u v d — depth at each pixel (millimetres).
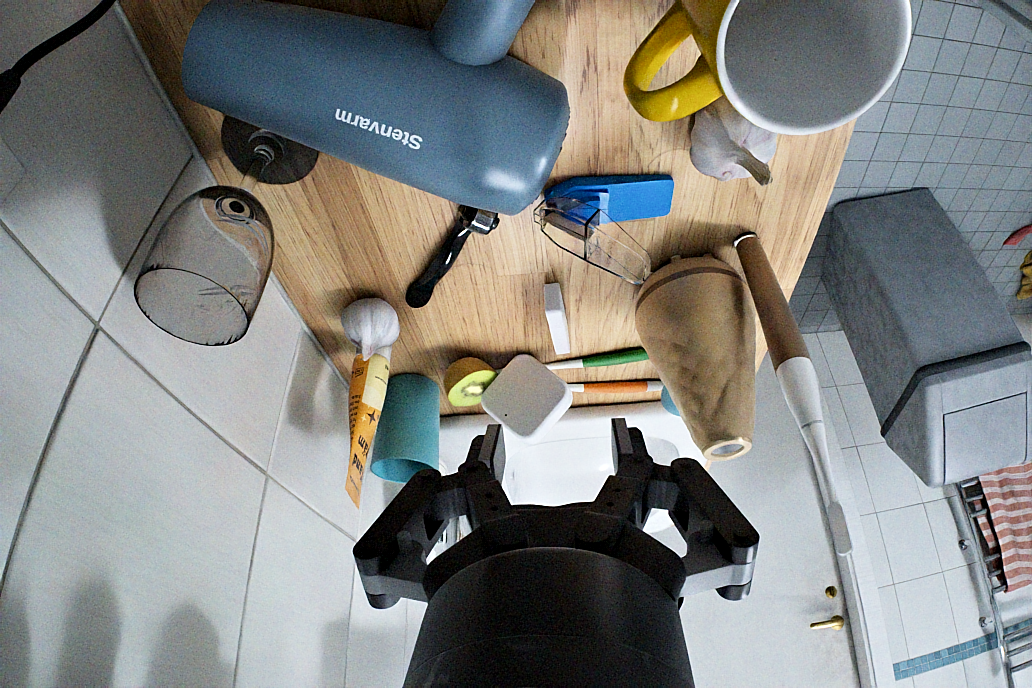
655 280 410
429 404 548
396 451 502
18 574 166
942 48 982
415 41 234
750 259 384
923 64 1028
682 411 377
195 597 288
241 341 385
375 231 399
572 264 431
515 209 277
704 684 1384
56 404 206
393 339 457
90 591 207
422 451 511
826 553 1552
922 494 1519
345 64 225
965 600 1278
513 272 439
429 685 99
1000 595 1251
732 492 1735
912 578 1367
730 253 419
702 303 380
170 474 287
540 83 250
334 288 451
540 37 277
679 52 282
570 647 98
